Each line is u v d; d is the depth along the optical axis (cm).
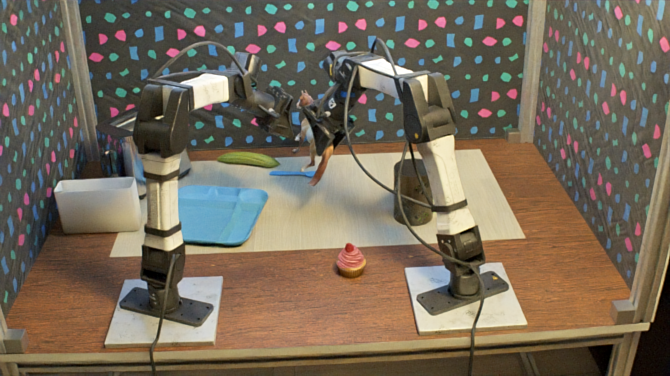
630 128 153.4
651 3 139.6
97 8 202.1
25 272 165.1
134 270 168.0
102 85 212.9
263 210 191.4
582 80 180.2
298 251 174.1
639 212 150.6
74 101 208.5
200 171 212.0
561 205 190.2
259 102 168.3
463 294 151.5
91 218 180.5
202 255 173.3
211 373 256.4
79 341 145.4
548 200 192.7
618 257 162.4
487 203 191.9
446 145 147.4
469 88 219.4
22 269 163.4
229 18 205.8
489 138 227.5
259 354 144.2
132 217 180.9
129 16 203.8
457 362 258.8
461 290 151.1
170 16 204.5
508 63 216.2
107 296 159.1
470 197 195.0
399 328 148.0
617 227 162.5
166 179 140.8
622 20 154.0
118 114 200.7
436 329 145.2
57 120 192.9
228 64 212.1
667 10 133.1
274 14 206.0
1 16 155.7
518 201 192.6
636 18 146.9
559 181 201.4
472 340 142.2
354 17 207.6
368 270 166.5
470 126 225.3
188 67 211.9
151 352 140.1
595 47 170.3
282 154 221.0
